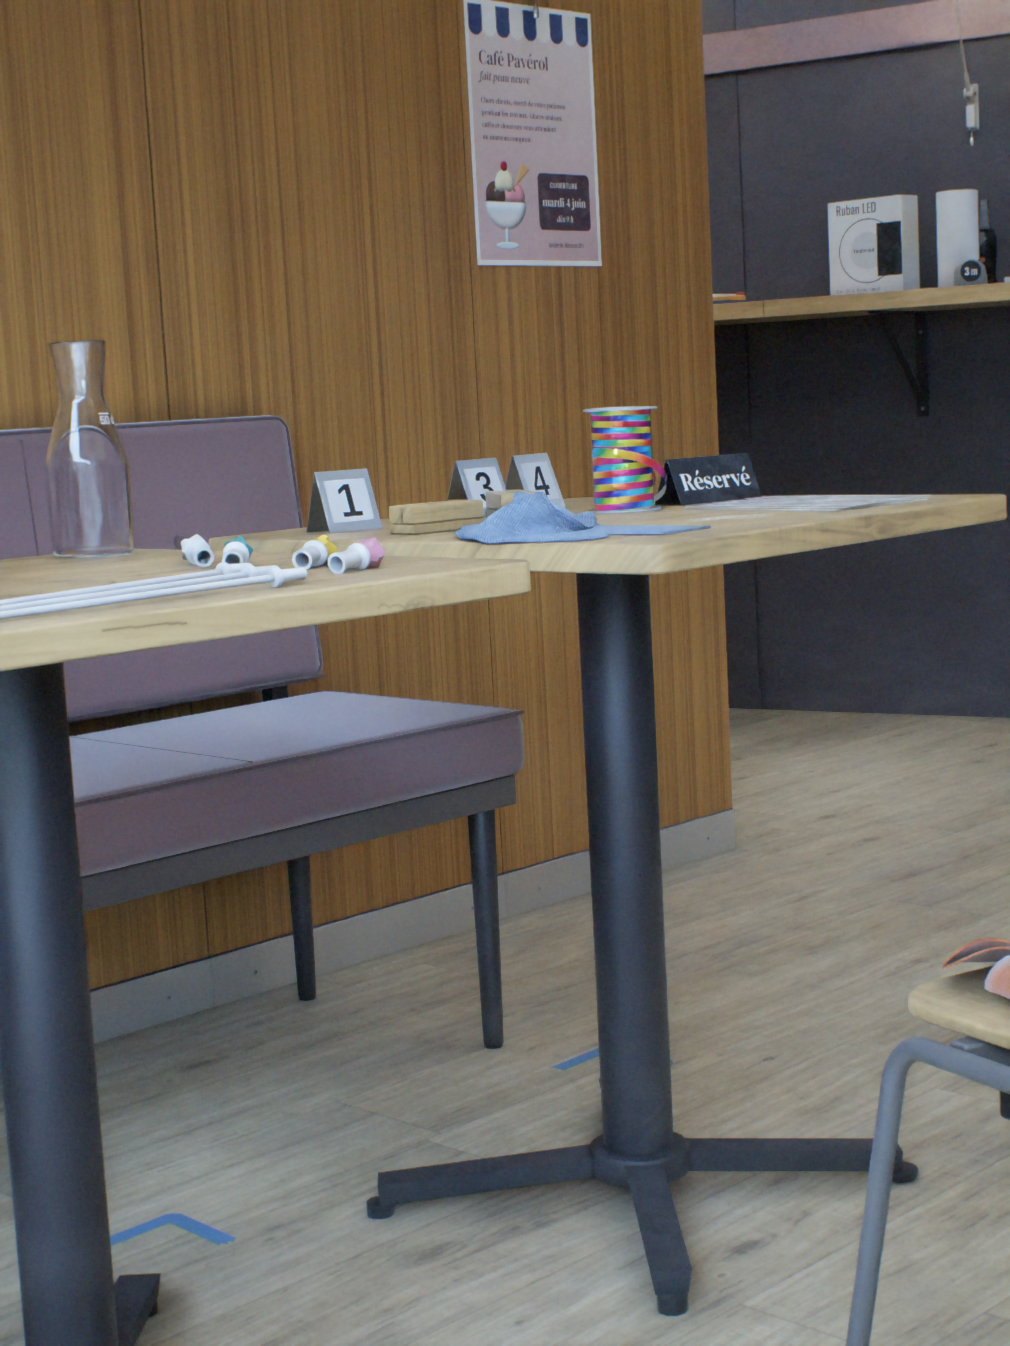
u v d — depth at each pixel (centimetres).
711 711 386.1
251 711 284.8
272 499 298.2
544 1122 250.9
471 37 333.0
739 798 439.6
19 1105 168.3
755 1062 268.9
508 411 343.8
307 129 310.4
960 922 331.7
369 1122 254.1
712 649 385.3
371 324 321.5
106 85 284.9
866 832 400.5
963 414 517.9
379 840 328.6
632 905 218.2
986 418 515.1
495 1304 201.4
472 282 336.4
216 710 304.3
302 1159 242.8
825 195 528.1
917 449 525.2
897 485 529.2
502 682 346.4
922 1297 198.0
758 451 547.2
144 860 233.5
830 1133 242.2
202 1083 272.1
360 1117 256.0
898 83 514.5
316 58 310.8
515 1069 271.1
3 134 274.0
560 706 356.8
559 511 190.0
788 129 530.6
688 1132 245.0
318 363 314.4
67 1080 168.3
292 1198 231.1
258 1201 230.7
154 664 282.1
